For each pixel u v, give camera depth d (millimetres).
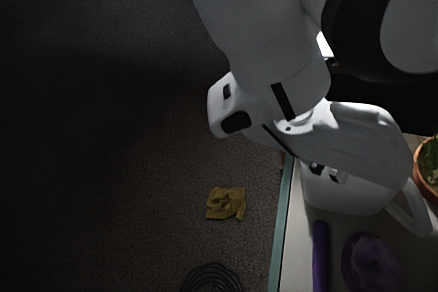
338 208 625
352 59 227
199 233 1459
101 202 1580
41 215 1595
